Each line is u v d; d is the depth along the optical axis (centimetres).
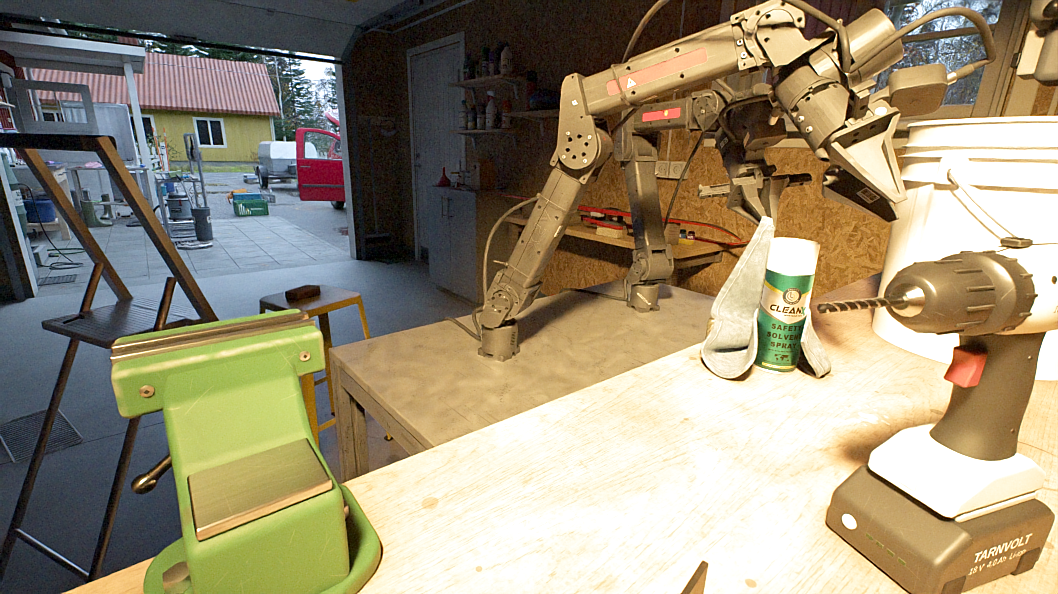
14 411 215.2
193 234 629.9
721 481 44.9
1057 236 62.3
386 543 36.9
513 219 305.0
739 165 73.5
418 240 516.2
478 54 376.6
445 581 33.8
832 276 202.6
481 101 383.4
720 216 238.2
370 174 506.8
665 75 58.2
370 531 35.9
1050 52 83.9
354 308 364.2
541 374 74.2
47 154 779.0
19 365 258.7
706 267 248.7
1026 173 62.3
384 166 514.0
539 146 336.8
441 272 394.5
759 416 56.4
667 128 93.4
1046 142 60.6
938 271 28.3
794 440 51.8
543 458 47.6
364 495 41.9
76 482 171.9
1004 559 34.2
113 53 692.9
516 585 33.6
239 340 34.4
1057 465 48.7
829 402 60.1
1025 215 63.3
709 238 244.8
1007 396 32.9
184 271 118.9
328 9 367.2
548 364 77.7
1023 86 150.5
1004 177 63.9
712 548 37.2
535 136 338.5
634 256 104.2
